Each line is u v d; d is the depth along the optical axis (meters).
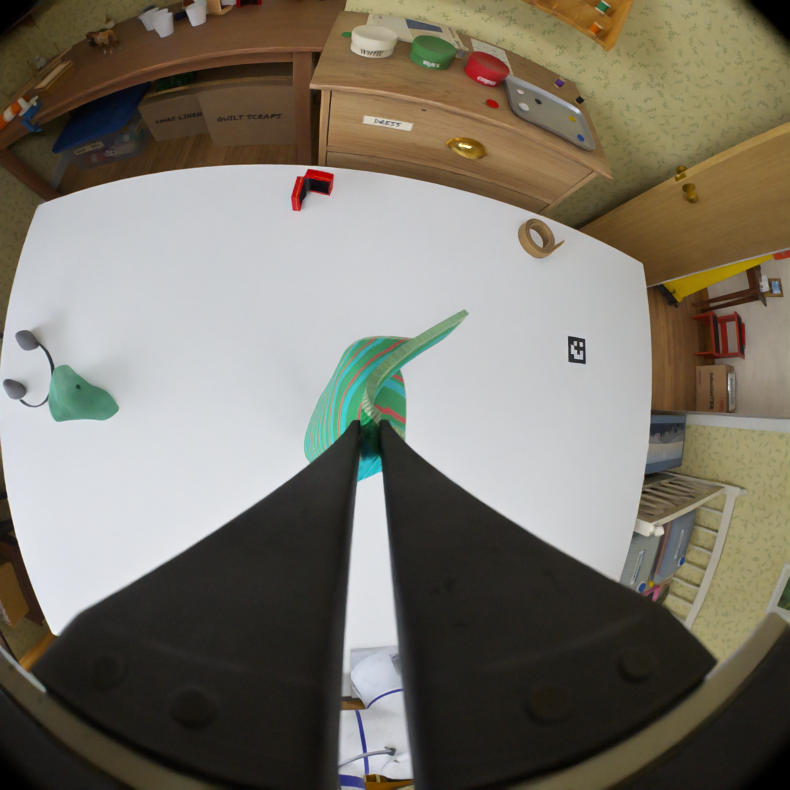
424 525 0.050
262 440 0.536
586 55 0.380
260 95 0.838
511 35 0.397
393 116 0.465
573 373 0.678
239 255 0.519
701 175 0.526
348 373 0.202
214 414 0.516
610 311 0.710
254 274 0.526
